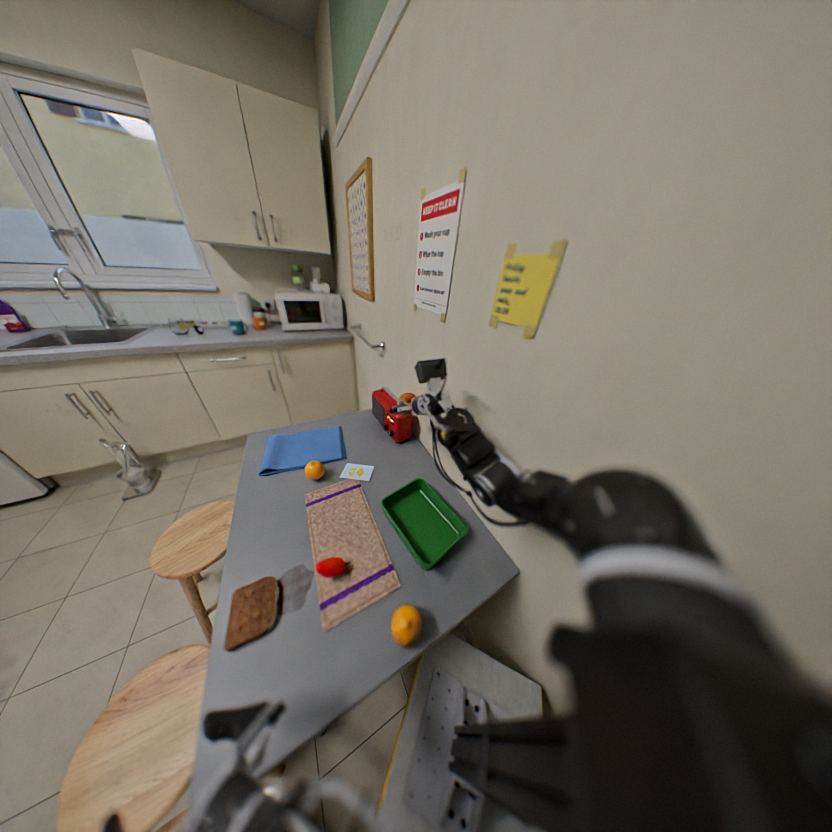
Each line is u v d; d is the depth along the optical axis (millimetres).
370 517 640
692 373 247
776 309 194
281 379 1630
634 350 288
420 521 643
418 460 859
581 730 129
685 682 88
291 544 561
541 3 296
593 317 321
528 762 203
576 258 325
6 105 948
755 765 69
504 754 249
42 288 1216
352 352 1798
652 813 83
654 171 241
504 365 482
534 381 426
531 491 290
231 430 1632
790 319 189
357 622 446
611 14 242
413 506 683
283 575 502
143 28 990
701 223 221
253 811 184
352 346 1773
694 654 93
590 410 349
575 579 428
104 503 1275
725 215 208
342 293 1802
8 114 962
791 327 189
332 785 199
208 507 893
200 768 291
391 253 865
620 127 257
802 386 190
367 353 1462
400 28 565
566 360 366
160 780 400
